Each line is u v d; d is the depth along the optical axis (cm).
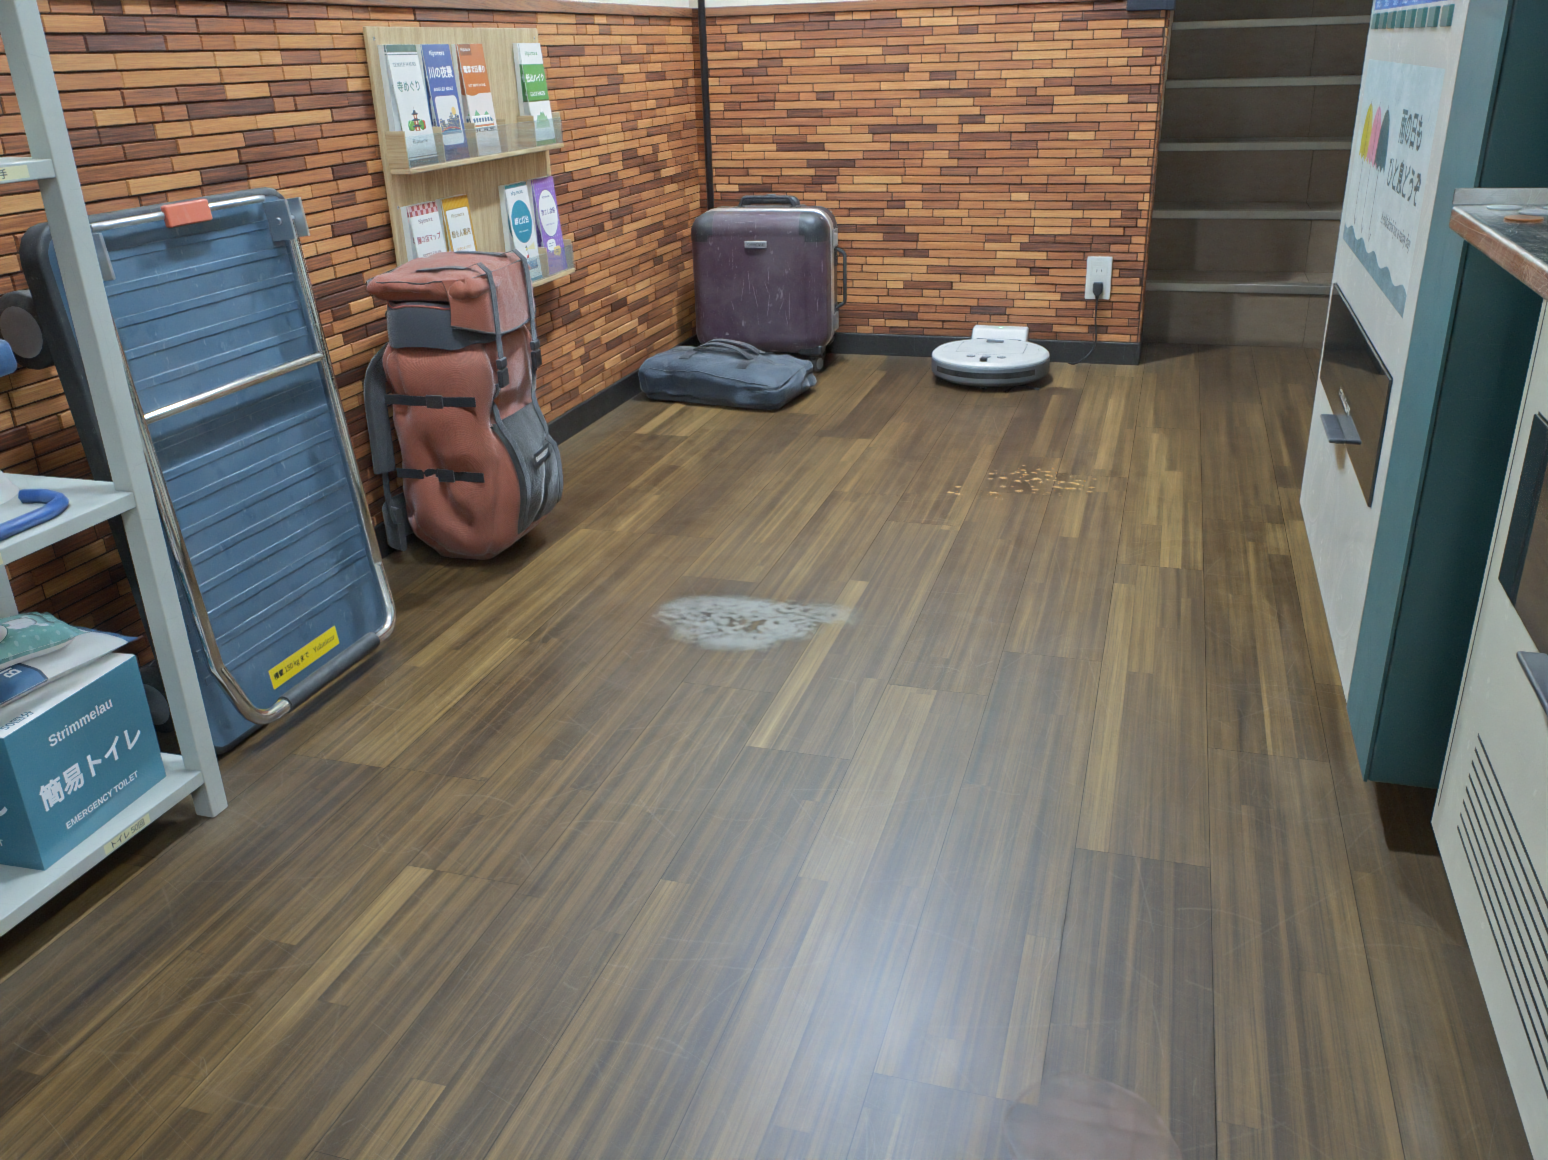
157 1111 114.7
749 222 352.6
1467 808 121.6
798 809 157.1
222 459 172.7
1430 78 142.7
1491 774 114.8
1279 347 380.4
